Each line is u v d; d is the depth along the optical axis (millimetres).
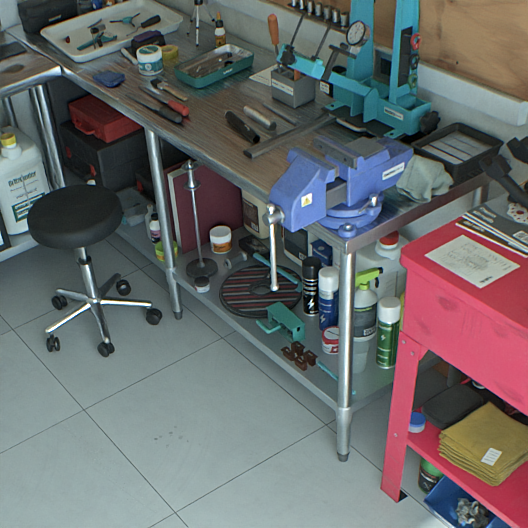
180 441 2977
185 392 3144
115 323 3477
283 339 2907
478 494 2315
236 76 2903
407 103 2442
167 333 3391
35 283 3742
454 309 2063
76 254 3702
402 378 2370
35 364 3362
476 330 2031
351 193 2162
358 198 2186
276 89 2729
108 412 3123
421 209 2254
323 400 2728
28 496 2890
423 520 2618
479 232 2126
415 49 2324
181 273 3242
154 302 3540
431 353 2768
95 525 2767
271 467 2842
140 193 3616
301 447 2887
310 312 2965
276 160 2489
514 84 2206
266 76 2873
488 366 2055
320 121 2611
